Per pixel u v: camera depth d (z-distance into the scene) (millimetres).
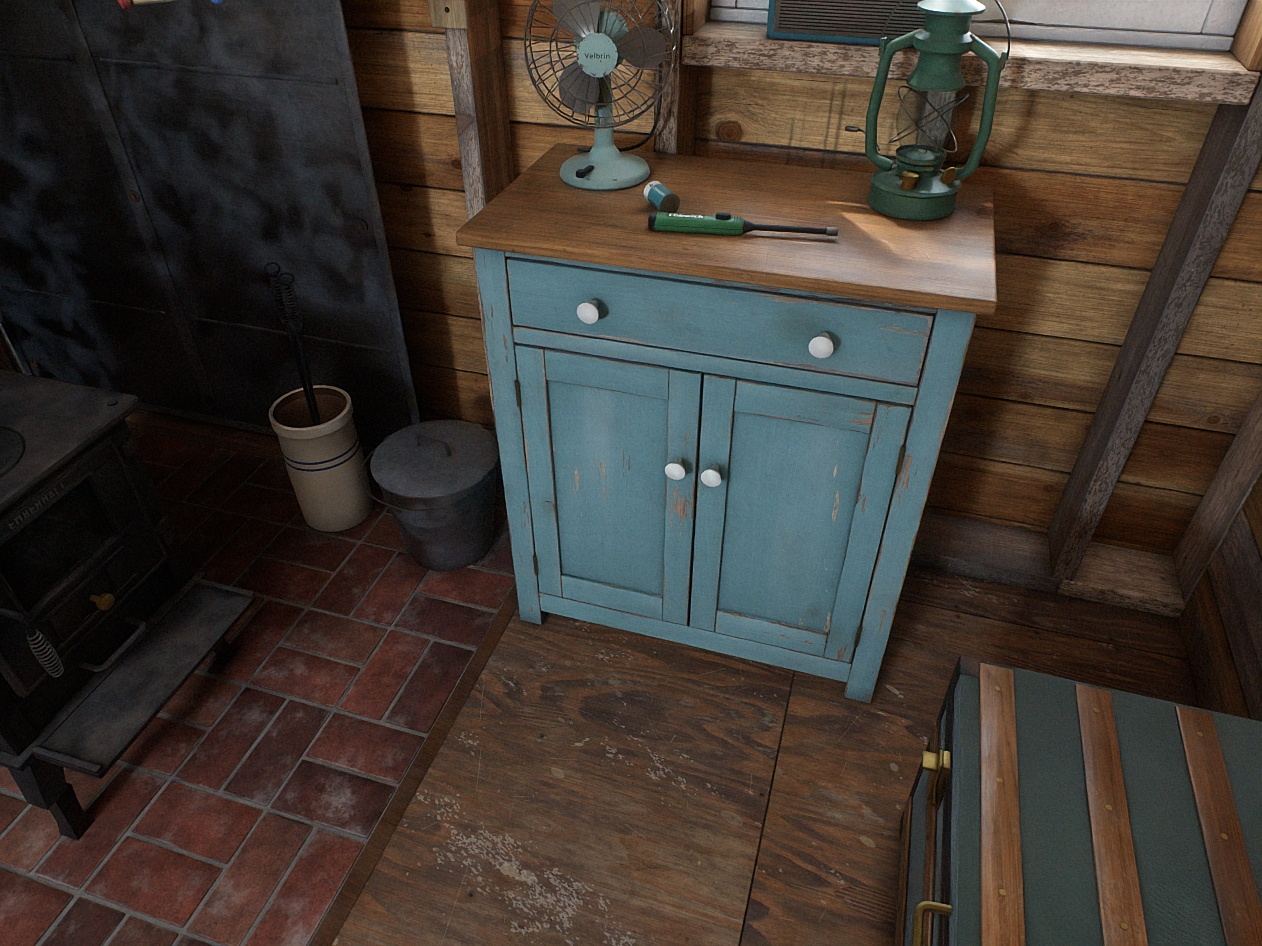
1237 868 952
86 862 1413
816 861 1412
